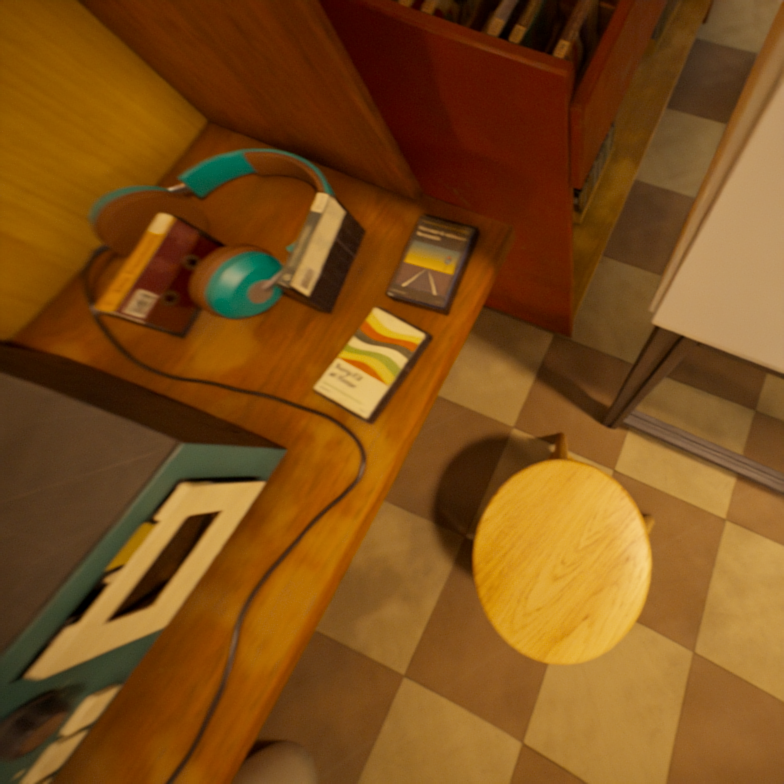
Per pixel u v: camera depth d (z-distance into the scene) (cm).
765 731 102.2
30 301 49.5
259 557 42.6
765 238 21.3
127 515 32.2
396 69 54.8
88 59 47.2
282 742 104.2
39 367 40.4
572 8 54.4
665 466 118.1
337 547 42.5
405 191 52.3
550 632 68.8
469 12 56.3
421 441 122.2
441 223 50.9
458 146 63.6
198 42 42.7
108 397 38.4
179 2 38.8
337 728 104.8
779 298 25.5
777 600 108.8
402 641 108.7
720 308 29.3
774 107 15.4
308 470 44.7
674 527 113.8
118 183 51.8
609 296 133.3
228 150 56.3
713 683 104.5
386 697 105.9
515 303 119.9
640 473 117.8
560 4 54.6
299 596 41.5
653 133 136.1
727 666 105.3
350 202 53.8
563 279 91.9
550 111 50.4
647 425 100.7
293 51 37.7
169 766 38.7
